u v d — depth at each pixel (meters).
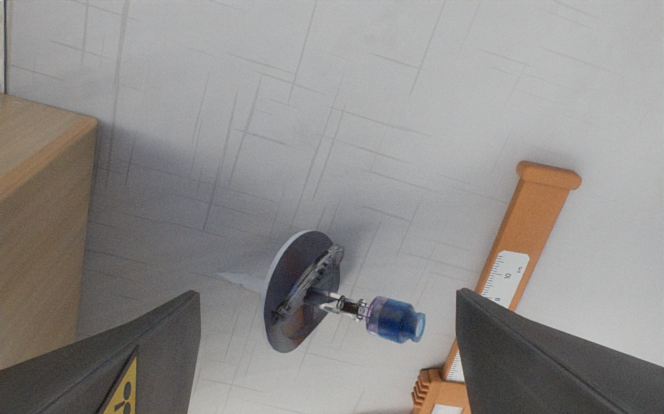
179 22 0.147
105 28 0.148
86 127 0.151
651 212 0.179
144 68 0.153
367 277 0.188
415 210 0.176
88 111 0.158
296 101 0.158
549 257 0.186
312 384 0.211
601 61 0.155
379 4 0.147
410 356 0.205
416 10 0.147
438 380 0.202
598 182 0.173
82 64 0.152
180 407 0.112
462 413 0.210
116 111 0.159
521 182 0.168
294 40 0.150
